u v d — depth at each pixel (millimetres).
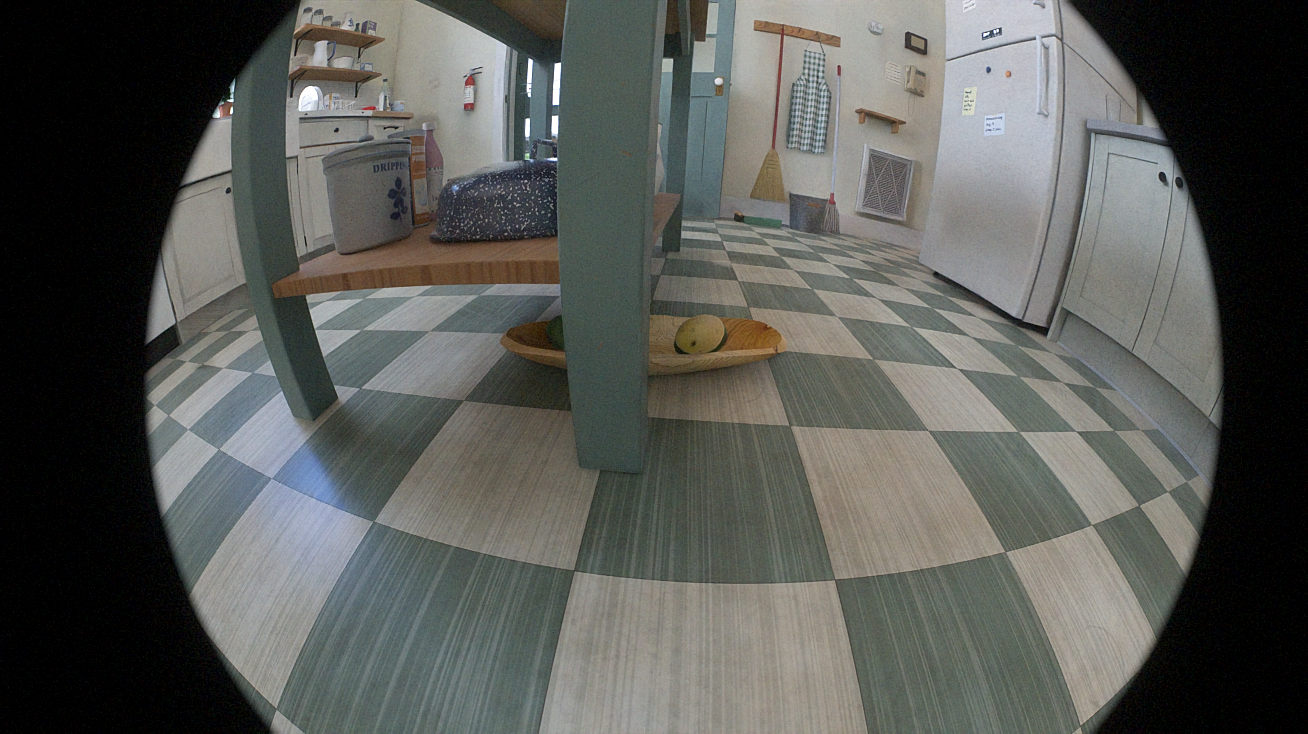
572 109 221
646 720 186
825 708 190
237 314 810
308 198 1187
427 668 184
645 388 383
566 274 287
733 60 2037
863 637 239
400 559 260
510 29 733
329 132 1160
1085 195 718
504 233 365
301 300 349
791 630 250
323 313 774
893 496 379
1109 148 532
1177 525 225
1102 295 728
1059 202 794
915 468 419
